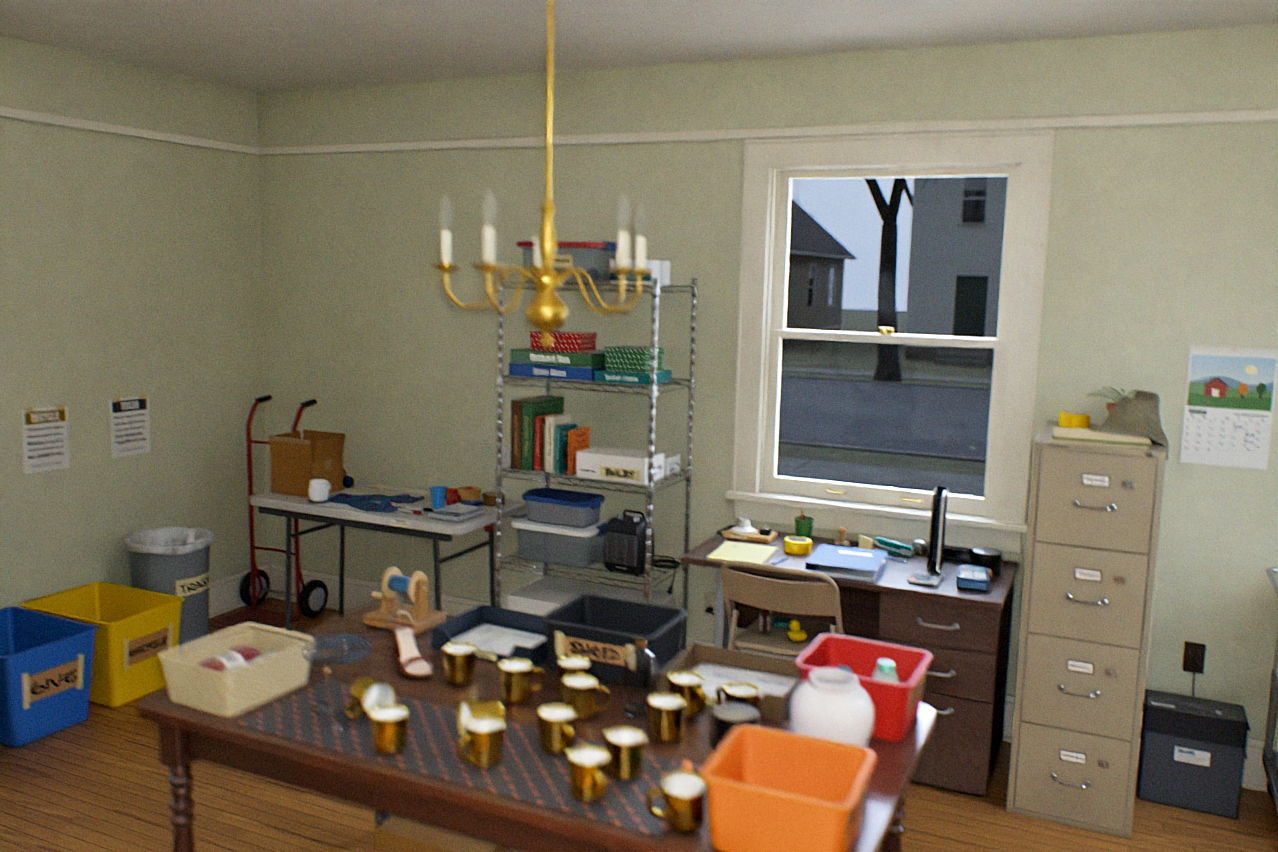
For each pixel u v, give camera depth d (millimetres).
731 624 4139
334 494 5157
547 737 2354
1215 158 3762
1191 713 3709
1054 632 3566
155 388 5135
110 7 3802
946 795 3811
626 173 4732
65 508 4743
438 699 2675
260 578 5707
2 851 3305
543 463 4613
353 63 4732
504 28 3982
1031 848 3467
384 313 5385
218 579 5581
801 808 1911
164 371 5175
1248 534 3850
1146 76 3825
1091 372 4012
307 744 2405
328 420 5619
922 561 4141
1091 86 3904
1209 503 3892
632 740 2310
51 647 4067
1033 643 3599
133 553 4854
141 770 3854
